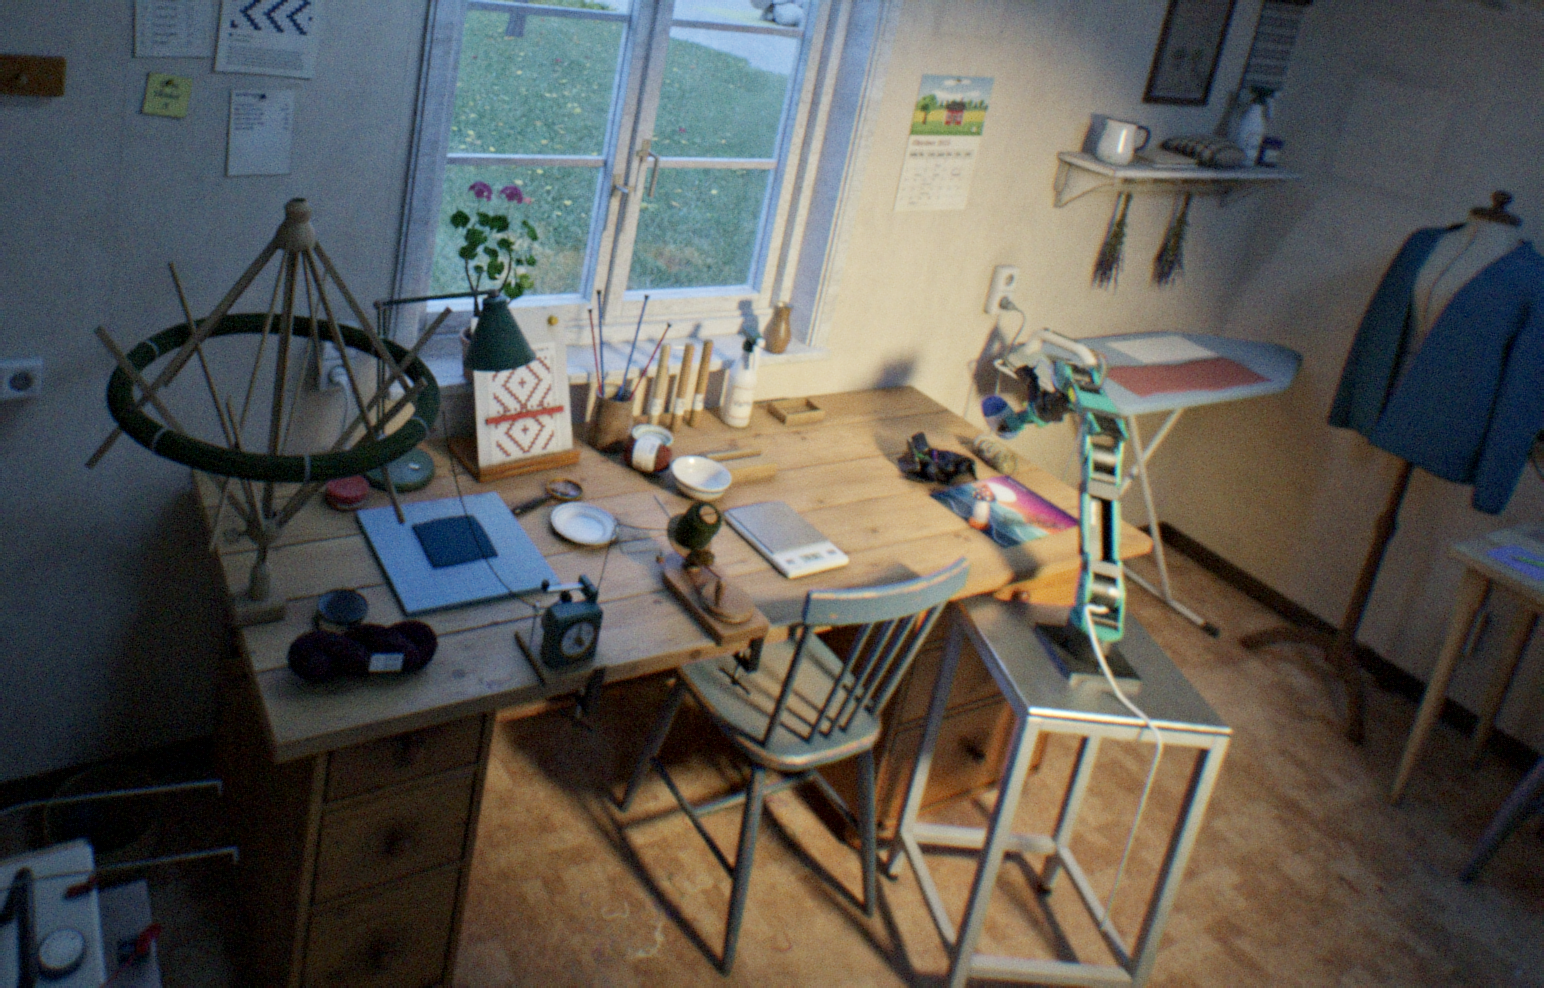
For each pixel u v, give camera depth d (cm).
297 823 175.7
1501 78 313.1
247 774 206.6
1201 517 385.2
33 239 196.2
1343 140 348.8
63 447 208.8
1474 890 259.3
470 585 193.8
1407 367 301.7
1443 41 325.8
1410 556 329.3
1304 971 231.1
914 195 293.9
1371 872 260.0
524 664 178.1
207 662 235.3
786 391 292.3
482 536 207.6
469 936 211.3
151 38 195.8
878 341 303.2
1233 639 343.7
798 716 219.6
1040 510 251.9
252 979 197.4
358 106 217.0
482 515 215.2
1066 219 325.8
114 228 202.1
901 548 228.0
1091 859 251.5
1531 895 260.4
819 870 237.7
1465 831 277.6
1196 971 227.3
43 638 217.2
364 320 175.2
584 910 220.3
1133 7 313.8
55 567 214.4
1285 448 361.4
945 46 284.6
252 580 178.5
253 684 167.5
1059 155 314.9
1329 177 352.1
